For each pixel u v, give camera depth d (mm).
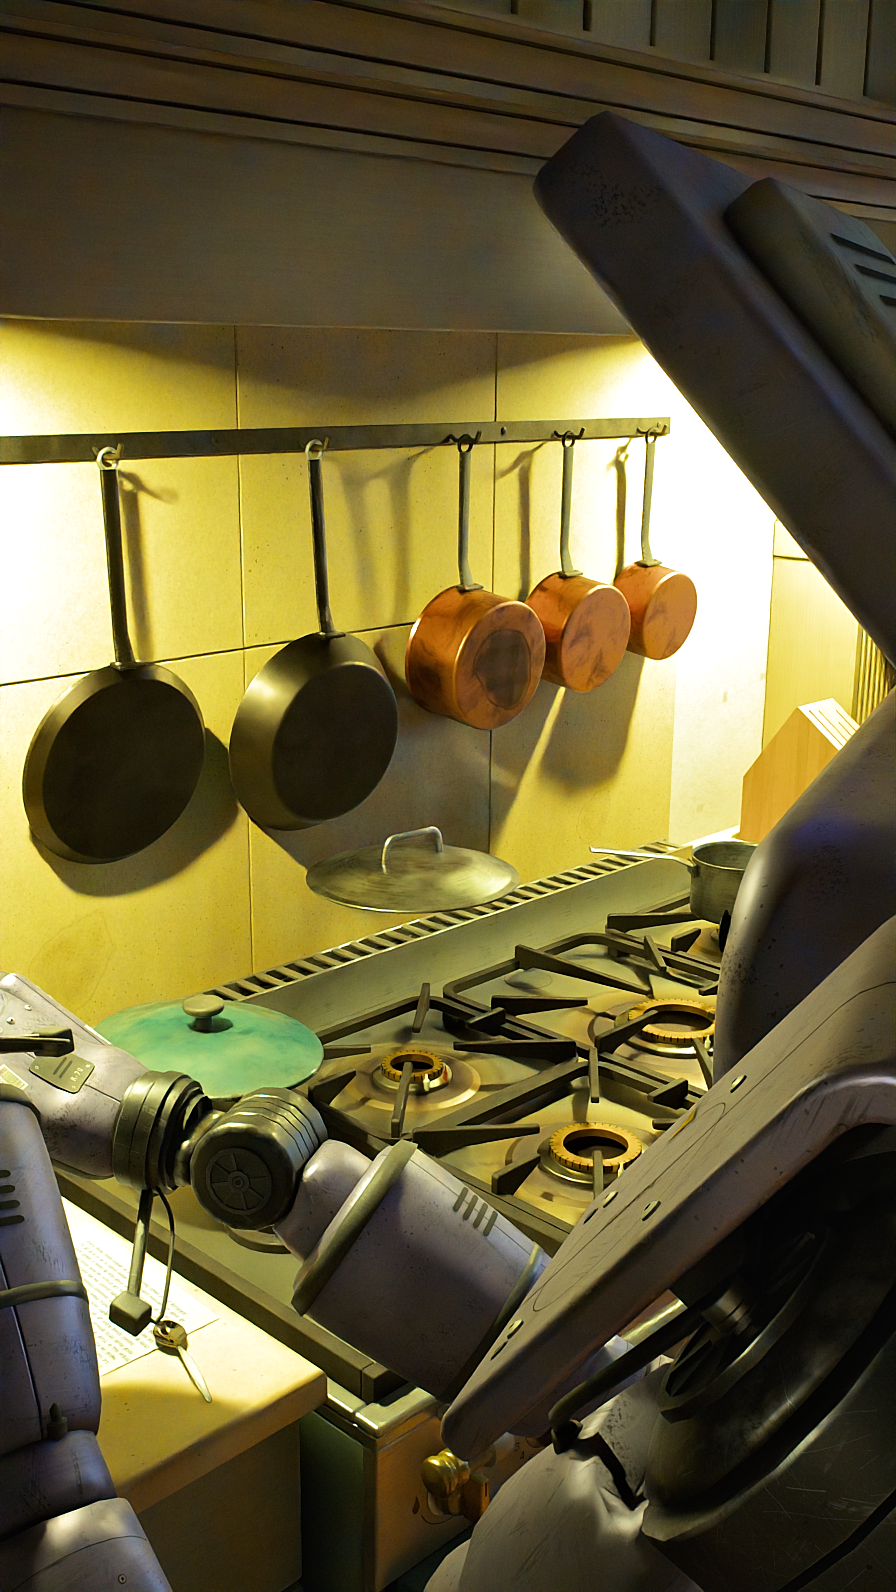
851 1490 371
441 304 1205
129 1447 1156
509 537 2162
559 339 2158
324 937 2054
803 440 554
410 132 1130
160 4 923
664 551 2417
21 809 1694
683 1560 399
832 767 654
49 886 1737
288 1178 1106
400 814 2112
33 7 872
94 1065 1169
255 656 1883
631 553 2360
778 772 2569
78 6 894
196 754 1801
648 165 558
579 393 2209
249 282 1075
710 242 557
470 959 2179
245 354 1790
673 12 1337
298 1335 1316
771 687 2715
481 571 2135
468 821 2212
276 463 1851
